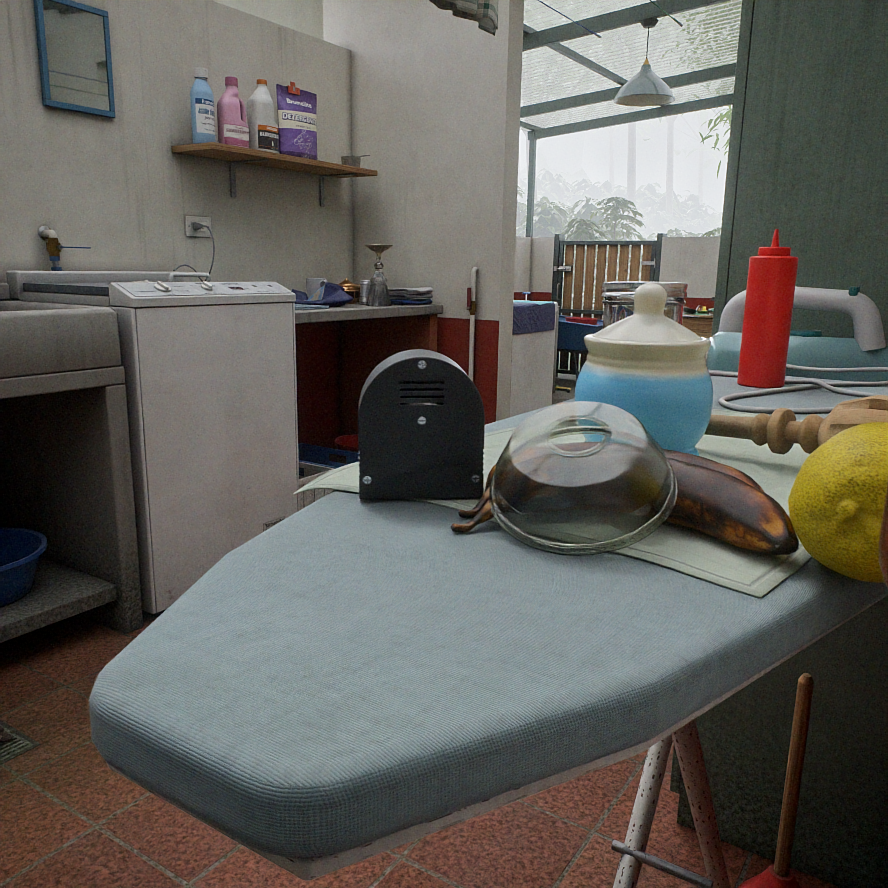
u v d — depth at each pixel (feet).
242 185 10.299
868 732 4.224
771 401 2.893
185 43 9.308
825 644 4.264
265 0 12.324
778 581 1.196
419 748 0.782
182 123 9.423
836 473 1.136
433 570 1.228
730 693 1.098
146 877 4.443
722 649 1.015
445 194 11.182
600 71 18.150
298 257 11.314
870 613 4.113
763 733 4.540
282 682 0.892
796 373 3.673
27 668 6.687
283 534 1.379
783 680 4.423
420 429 1.541
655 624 1.054
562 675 0.918
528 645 0.989
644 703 0.911
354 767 0.750
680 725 1.019
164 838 4.745
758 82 3.959
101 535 7.251
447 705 0.851
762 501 1.292
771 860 4.658
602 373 1.842
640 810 2.674
